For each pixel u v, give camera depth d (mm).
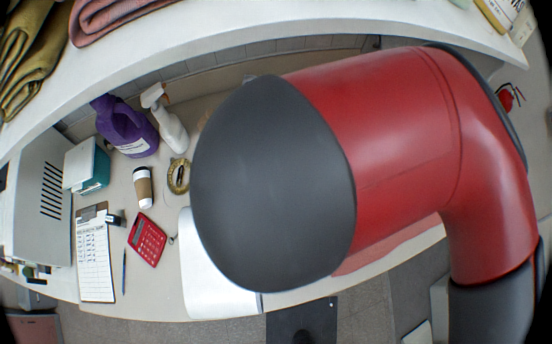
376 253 582
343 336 1270
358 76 82
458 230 88
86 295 520
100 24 155
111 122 483
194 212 82
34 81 151
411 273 1372
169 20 167
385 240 593
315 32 178
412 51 84
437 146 70
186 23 164
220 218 73
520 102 639
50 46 146
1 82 98
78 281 533
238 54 635
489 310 51
